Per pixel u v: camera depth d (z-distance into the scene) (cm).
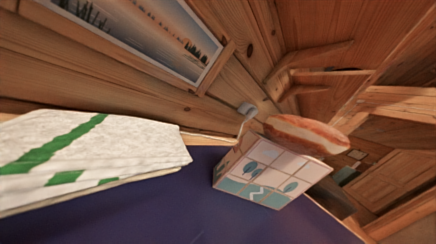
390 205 174.4
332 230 16.4
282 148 12.1
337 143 8.0
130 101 18.7
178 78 19.2
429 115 113.4
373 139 298.9
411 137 196.4
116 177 8.7
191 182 13.4
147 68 15.9
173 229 8.3
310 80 42.0
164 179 12.2
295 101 70.2
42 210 6.5
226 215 11.3
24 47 10.8
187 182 13.2
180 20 15.3
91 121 12.9
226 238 9.2
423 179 165.0
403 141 227.3
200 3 14.7
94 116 13.8
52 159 7.3
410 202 106.1
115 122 14.6
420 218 97.1
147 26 14.0
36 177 6.3
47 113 11.3
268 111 54.6
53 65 12.3
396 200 172.3
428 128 151.2
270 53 30.1
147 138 14.6
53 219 6.3
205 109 29.7
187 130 31.0
